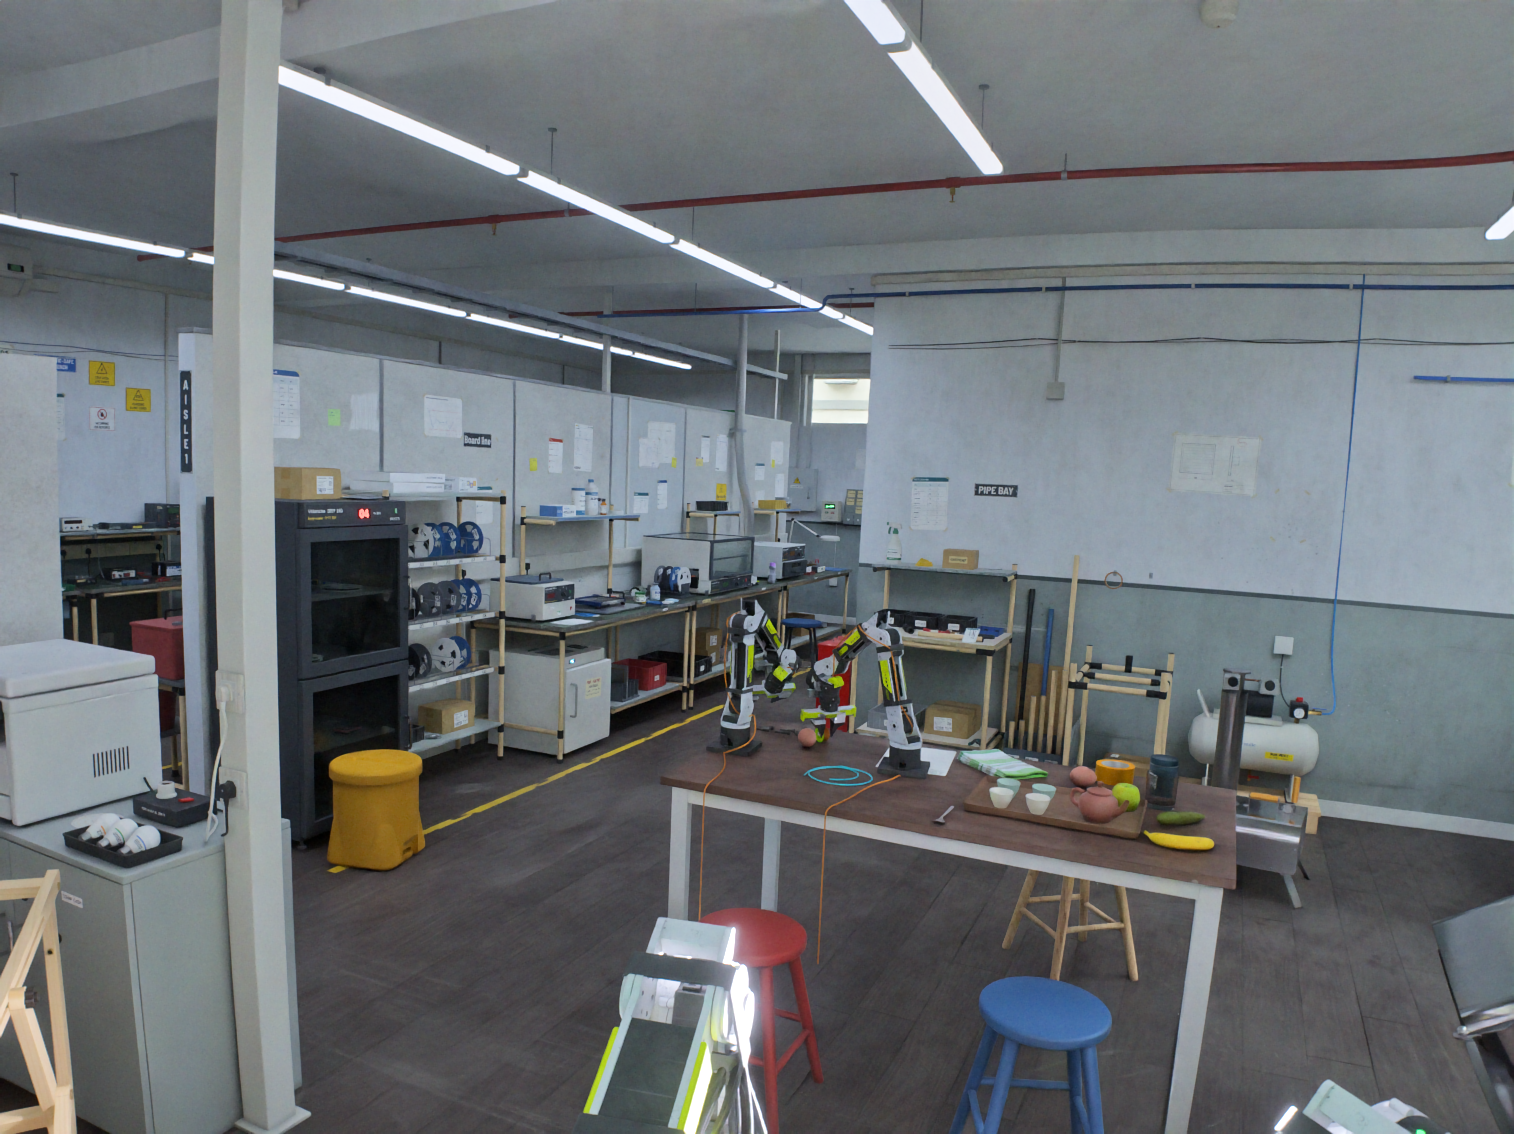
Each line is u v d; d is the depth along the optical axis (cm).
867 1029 307.0
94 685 251.5
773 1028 253.9
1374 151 373.1
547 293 706.5
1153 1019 316.8
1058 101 352.5
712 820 484.6
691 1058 74.7
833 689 331.5
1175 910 401.4
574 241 614.8
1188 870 239.5
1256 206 464.9
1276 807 429.1
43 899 182.3
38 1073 161.5
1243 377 522.0
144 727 265.0
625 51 327.1
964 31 299.8
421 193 514.7
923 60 268.9
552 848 441.8
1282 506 520.3
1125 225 519.3
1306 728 502.5
